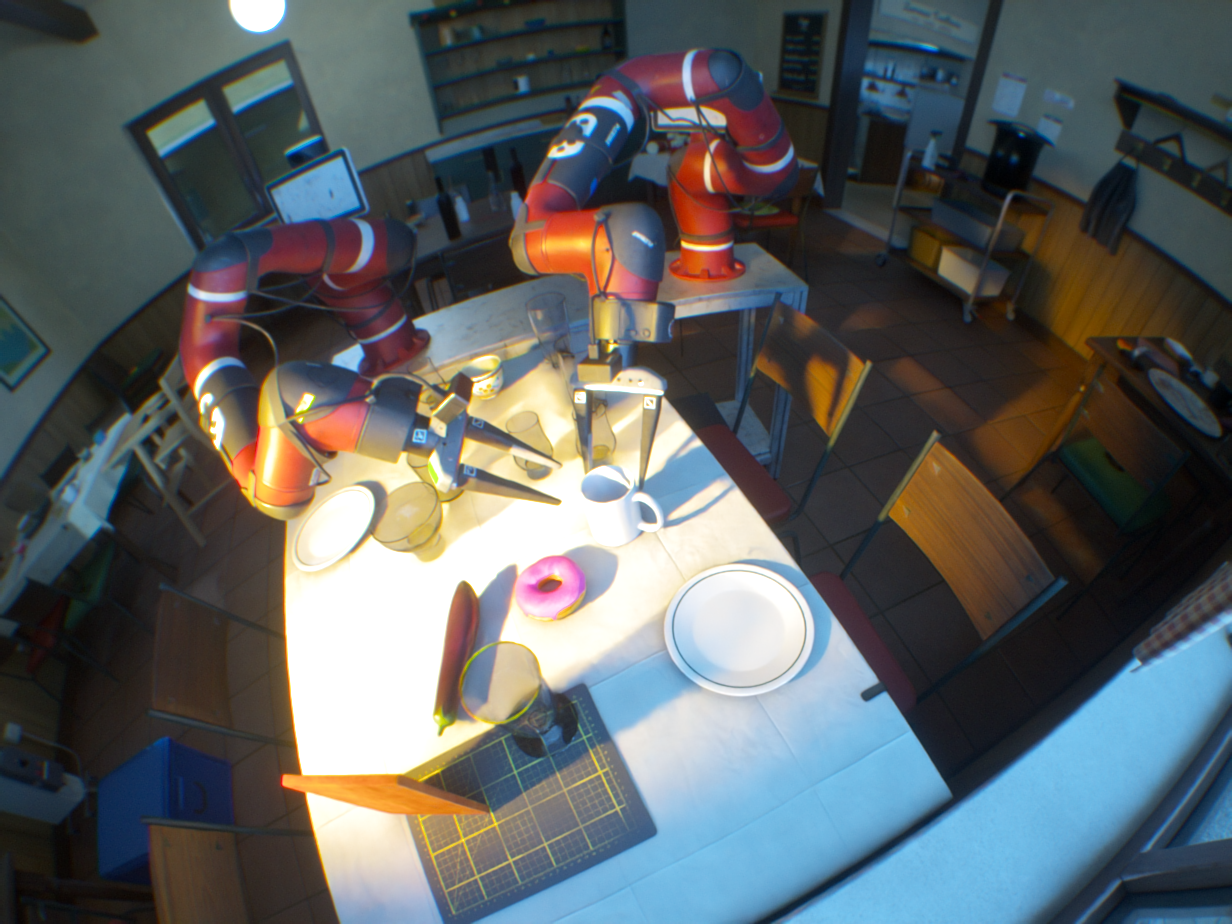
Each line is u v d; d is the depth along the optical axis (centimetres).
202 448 201.2
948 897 51.4
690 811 57.6
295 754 131.6
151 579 160.6
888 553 163.9
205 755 116.7
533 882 53.5
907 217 327.5
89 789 115.6
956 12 172.3
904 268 266.3
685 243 95.1
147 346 177.7
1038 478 184.3
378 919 50.6
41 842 85.1
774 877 54.9
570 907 52.9
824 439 184.8
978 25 184.2
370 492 74.4
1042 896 51.0
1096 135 109.9
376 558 70.8
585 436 61.5
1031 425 199.5
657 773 59.2
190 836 53.4
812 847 56.3
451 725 58.7
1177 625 42.1
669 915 53.0
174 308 174.2
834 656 65.5
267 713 136.3
